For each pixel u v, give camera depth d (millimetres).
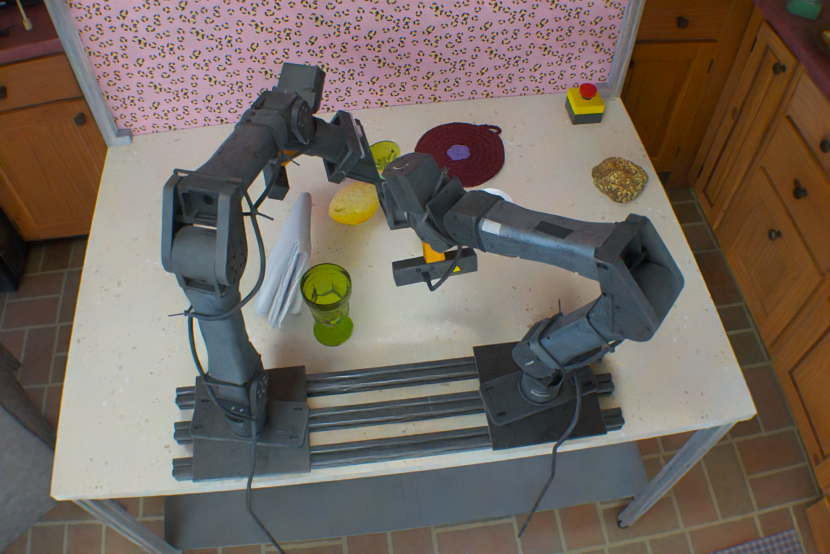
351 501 1599
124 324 1233
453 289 1265
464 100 1570
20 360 2087
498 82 1537
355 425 1102
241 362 925
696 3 1762
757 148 1870
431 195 921
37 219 2145
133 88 1419
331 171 1076
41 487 1433
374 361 1182
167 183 763
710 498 1792
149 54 1355
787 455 1851
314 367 1177
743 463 1846
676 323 1212
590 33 1445
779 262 1805
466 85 1534
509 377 1107
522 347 990
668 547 1720
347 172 1057
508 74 1520
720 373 1150
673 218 1356
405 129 1516
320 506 1593
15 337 2138
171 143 1510
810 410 1706
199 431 1060
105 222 1379
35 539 1747
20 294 2240
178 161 1476
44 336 2140
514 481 1619
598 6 1387
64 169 1979
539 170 1437
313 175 1439
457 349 1192
